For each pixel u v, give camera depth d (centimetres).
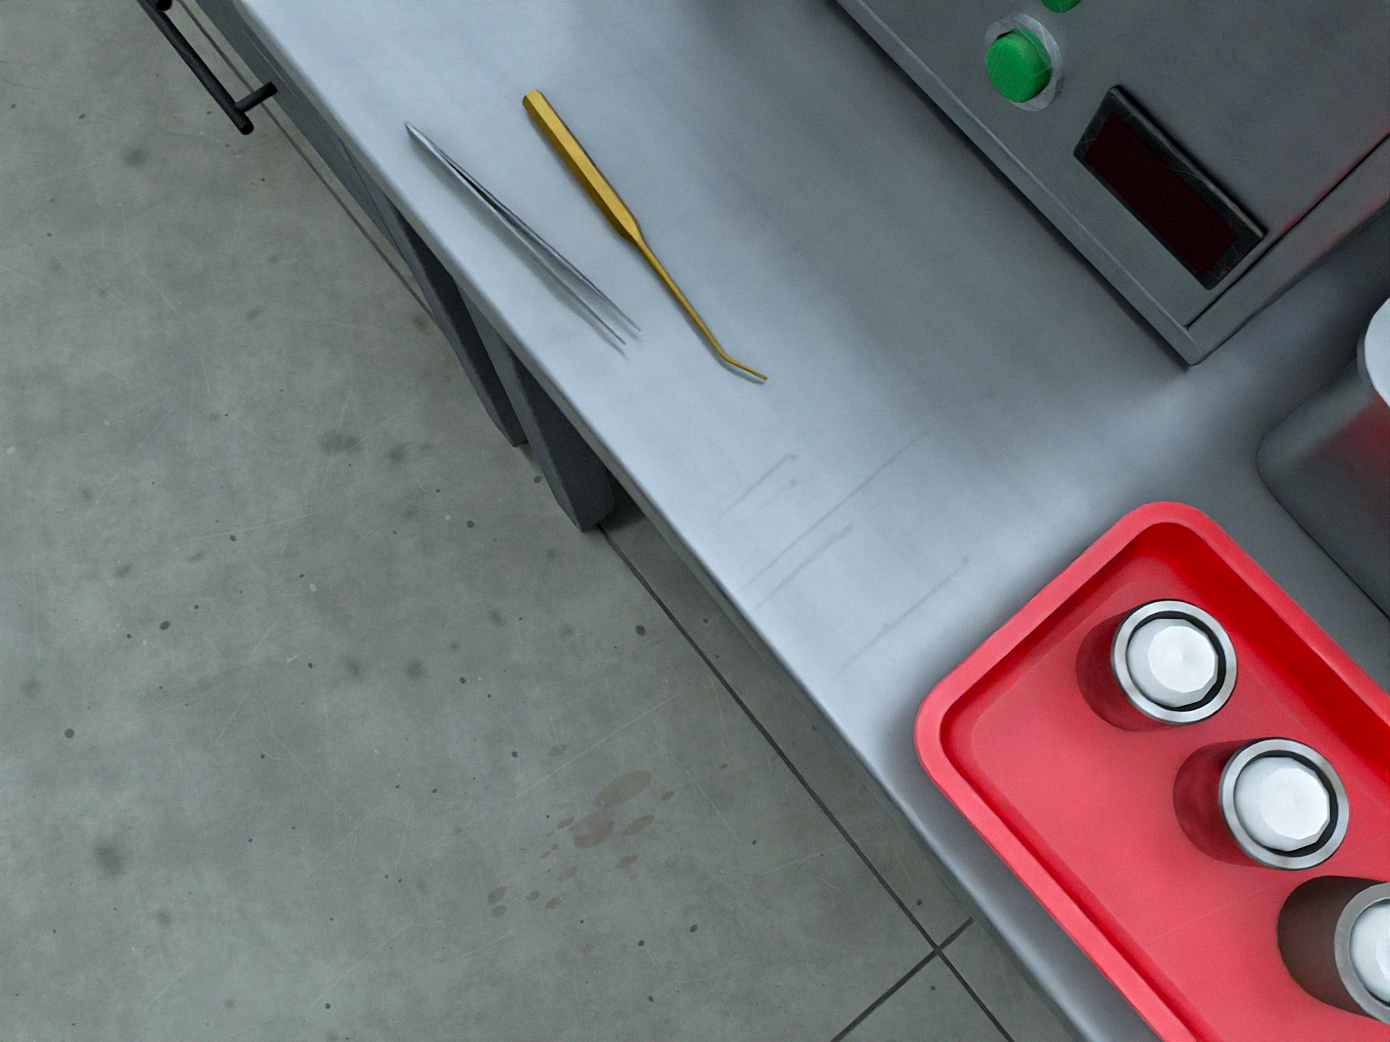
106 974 114.6
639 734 120.6
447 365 131.4
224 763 119.9
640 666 122.5
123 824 118.3
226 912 116.1
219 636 123.3
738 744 120.4
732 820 118.4
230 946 115.2
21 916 116.0
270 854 117.5
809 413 39.9
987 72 37.6
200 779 119.5
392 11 44.1
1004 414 39.9
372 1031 113.2
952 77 39.4
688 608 124.1
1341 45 26.1
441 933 115.6
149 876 117.0
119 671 122.4
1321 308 40.9
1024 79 34.8
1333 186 29.0
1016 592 38.3
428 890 116.6
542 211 41.9
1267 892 35.6
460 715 121.2
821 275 41.3
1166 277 36.7
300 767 119.8
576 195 42.1
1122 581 38.1
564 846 117.7
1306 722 36.8
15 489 127.6
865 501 39.1
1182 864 35.8
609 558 125.5
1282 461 36.9
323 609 124.1
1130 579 38.1
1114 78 32.9
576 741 120.5
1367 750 36.1
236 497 127.3
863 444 39.6
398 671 122.4
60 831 118.1
